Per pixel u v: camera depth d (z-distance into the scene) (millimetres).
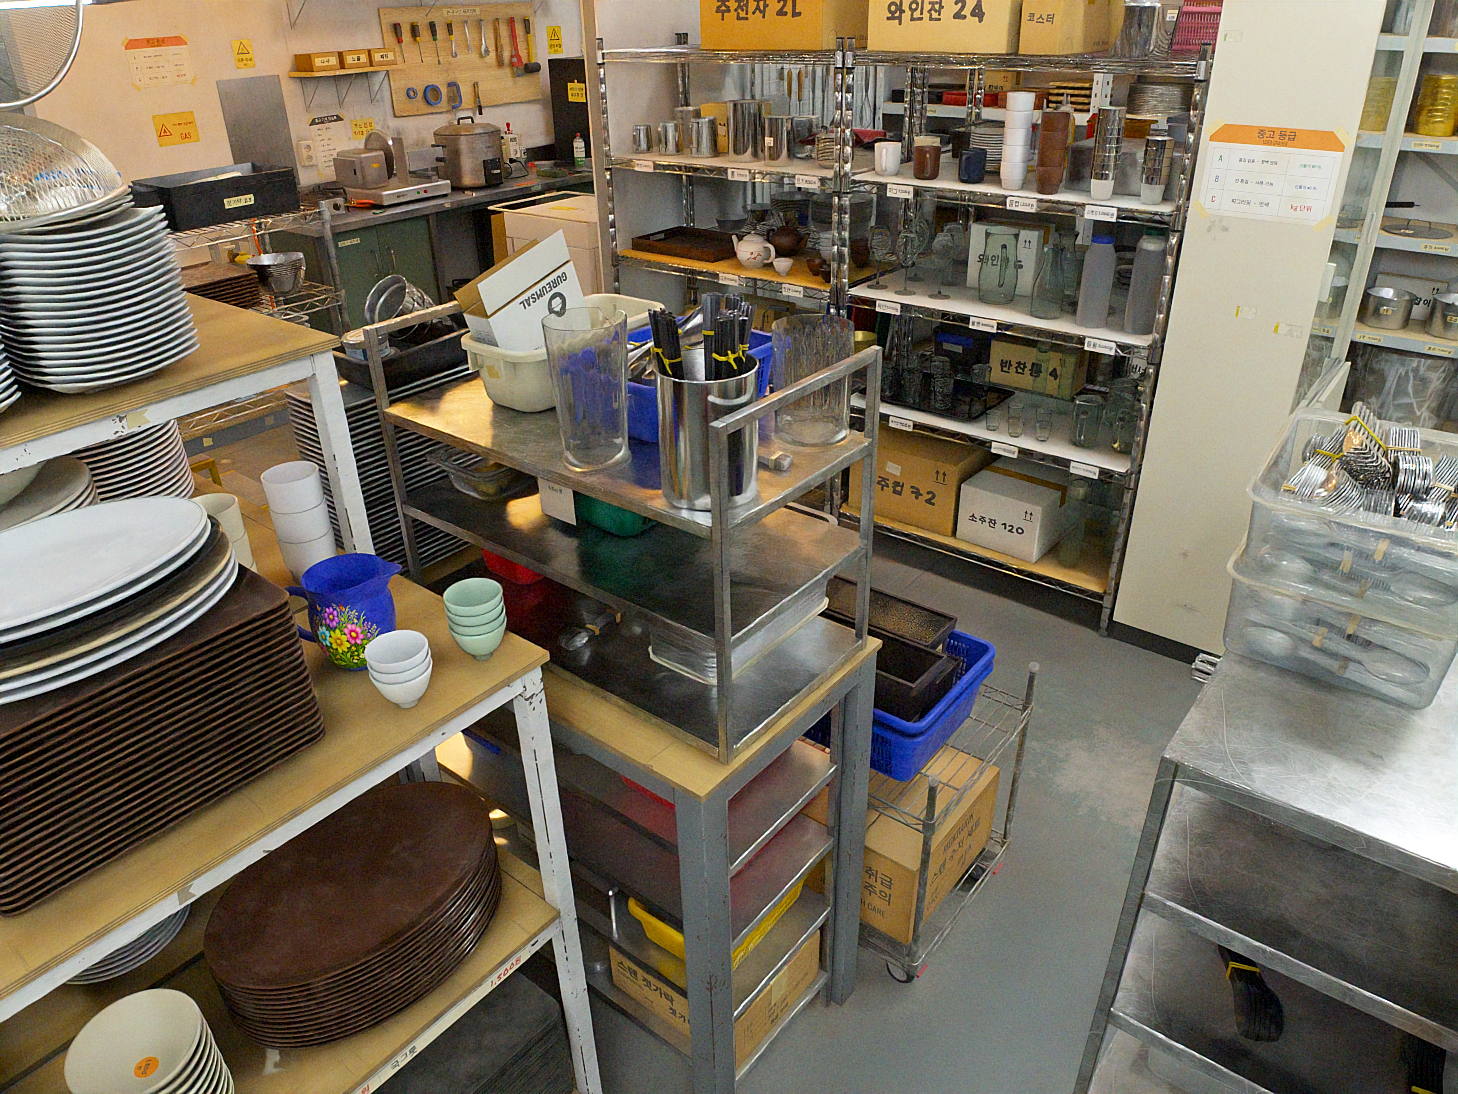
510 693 1212
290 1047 1205
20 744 818
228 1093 1099
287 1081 1188
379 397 1534
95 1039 1053
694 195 4072
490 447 1400
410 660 1089
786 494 1255
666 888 1647
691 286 4006
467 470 1723
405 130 5654
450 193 5472
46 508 1103
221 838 961
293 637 1004
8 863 834
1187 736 946
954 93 4648
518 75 6059
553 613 1640
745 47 3093
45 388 1120
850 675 1544
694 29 3798
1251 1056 1031
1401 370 3920
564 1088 1607
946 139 3580
